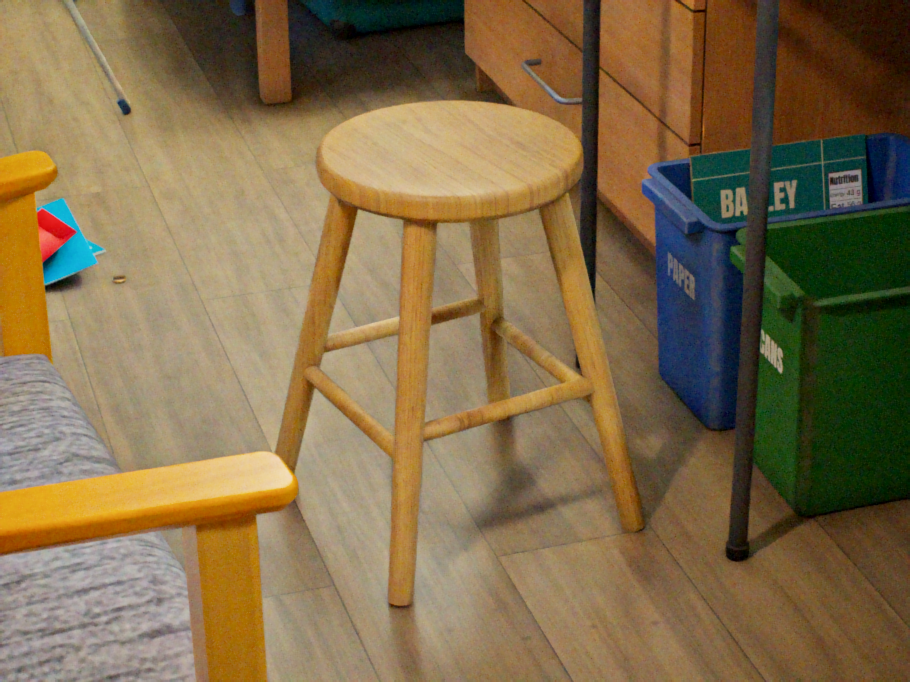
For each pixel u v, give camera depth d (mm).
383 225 3182
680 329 2622
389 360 2779
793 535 2375
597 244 3112
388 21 3984
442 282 2997
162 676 1443
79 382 2730
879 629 2201
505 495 2464
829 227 2466
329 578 2306
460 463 2532
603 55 3011
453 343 2822
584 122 2598
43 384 1802
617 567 2321
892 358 2332
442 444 2575
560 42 3185
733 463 2283
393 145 2260
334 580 2303
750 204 2139
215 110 3643
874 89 2800
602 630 2210
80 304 2943
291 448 2467
